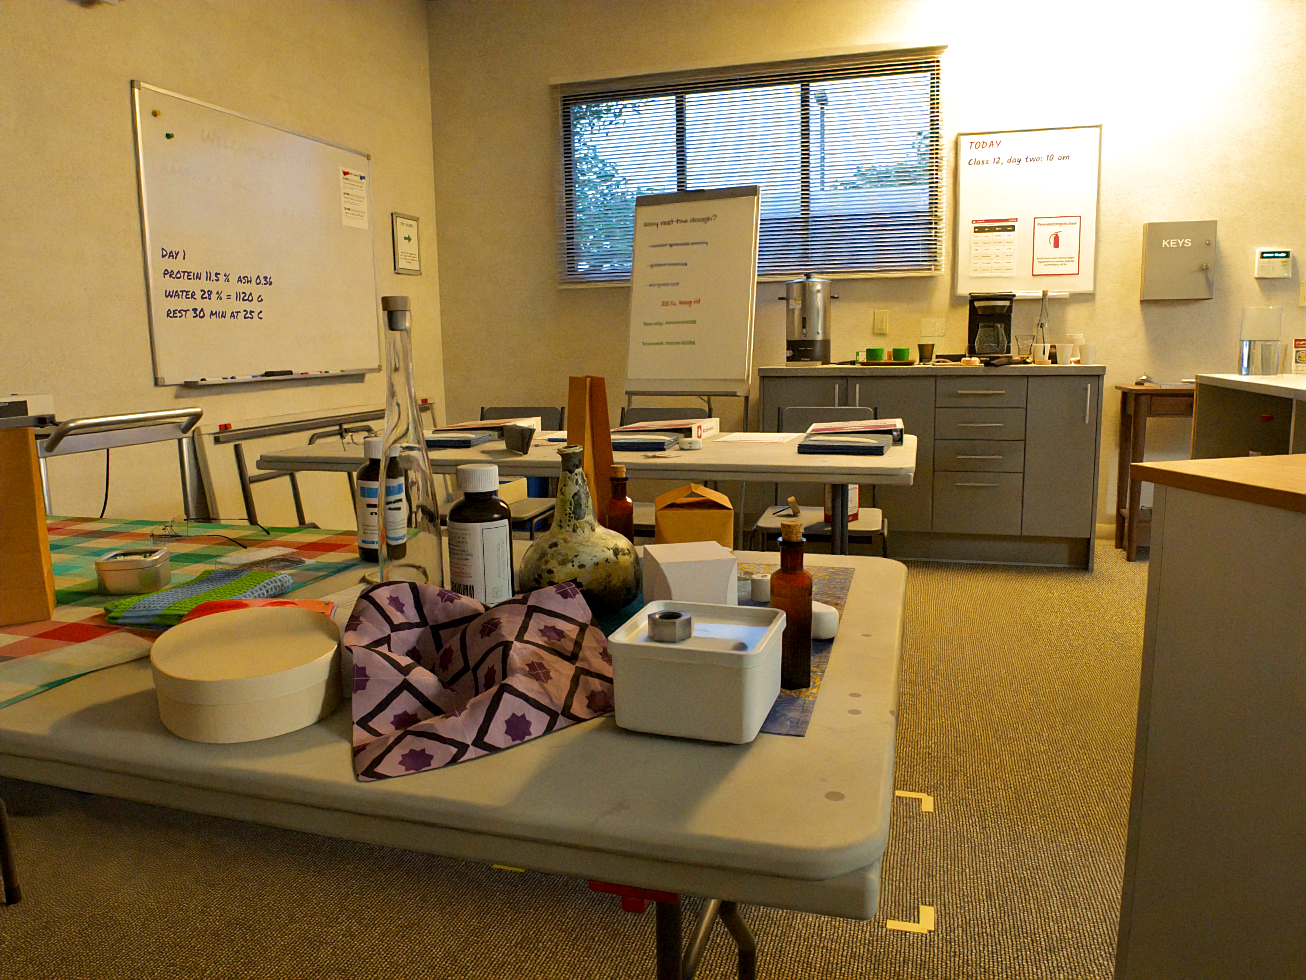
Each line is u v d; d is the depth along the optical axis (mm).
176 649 739
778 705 734
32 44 2815
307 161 4138
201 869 1807
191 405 3532
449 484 5280
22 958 1525
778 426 3303
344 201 4416
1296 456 966
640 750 659
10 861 1675
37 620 992
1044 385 3940
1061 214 4336
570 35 4893
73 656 874
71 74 2958
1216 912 851
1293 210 4062
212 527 1519
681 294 4525
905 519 4197
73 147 2981
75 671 832
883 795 588
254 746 673
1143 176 4219
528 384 5272
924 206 4484
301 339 4142
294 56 4040
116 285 3173
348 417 4433
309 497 4126
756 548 4591
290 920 1642
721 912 1100
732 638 696
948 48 4375
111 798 2101
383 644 772
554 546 972
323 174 4253
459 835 592
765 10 4589
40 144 2863
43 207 2884
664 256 4573
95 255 3084
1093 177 4271
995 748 2292
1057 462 3972
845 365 4355
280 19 3939
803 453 2376
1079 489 3962
